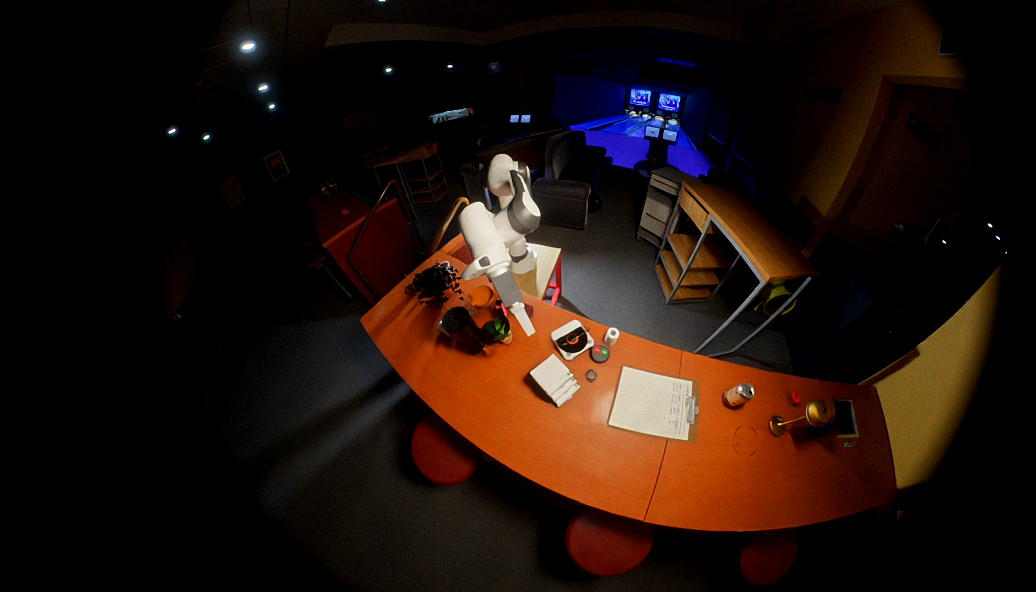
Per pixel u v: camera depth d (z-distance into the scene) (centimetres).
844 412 36.1
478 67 653.3
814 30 79.3
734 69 356.9
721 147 471.2
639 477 37.0
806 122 134.9
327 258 137.2
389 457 72.5
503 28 336.5
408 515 44.1
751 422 43.9
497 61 589.8
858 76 51.4
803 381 49.5
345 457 55.8
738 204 123.1
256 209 187.0
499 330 65.4
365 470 56.3
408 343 65.2
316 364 101.9
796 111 151.3
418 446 51.0
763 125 241.2
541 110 810.1
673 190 181.3
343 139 407.1
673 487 33.1
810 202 132.4
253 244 159.1
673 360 68.0
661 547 43.6
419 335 69.1
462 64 545.2
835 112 88.9
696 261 148.9
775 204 198.7
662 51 387.7
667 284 182.6
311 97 251.1
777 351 122.9
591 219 277.4
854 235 101.3
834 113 90.4
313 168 339.9
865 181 77.2
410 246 202.6
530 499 74.3
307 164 317.1
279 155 223.1
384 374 123.3
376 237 159.2
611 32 310.5
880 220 77.7
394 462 71.1
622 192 351.8
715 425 46.4
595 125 1072.8
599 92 1334.4
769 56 196.1
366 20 133.0
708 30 217.7
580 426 50.6
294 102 207.0
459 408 50.6
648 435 47.2
